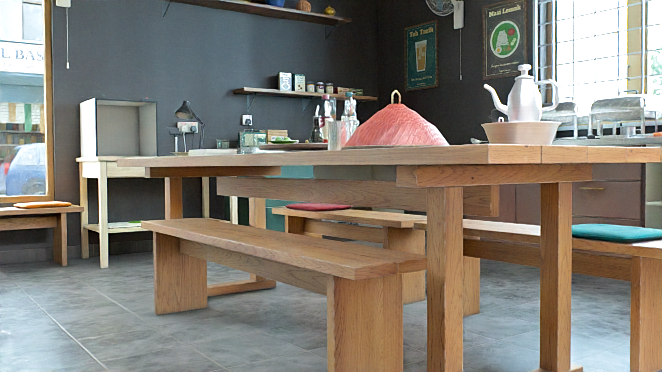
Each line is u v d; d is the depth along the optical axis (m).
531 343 2.427
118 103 4.759
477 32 5.408
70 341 2.502
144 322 2.803
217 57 5.446
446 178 1.611
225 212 5.488
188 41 5.287
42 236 4.646
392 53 6.326
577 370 1.977
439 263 1.638
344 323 1.757
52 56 4.684
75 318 2.883
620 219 3.830
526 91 1.885
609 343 2.414
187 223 2.895
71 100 4.746
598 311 2.938
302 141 5.981
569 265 1.947
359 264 1.666
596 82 4.494
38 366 2.188
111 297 3.344
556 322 1.925
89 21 4.810
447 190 1.621
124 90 4.980
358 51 6.354
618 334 2.539
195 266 3.046
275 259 1.959
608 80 4.418
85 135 4.635
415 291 3.174
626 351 2.308
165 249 2.956
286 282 2.174
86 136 4.612
